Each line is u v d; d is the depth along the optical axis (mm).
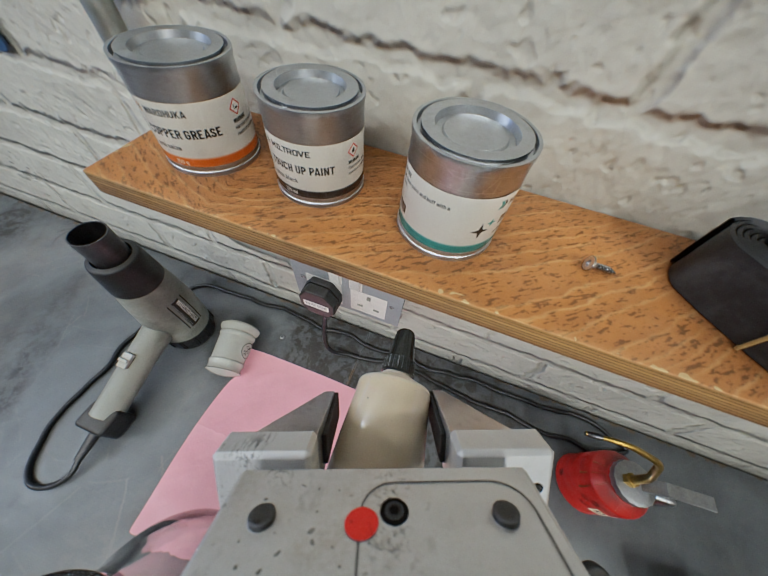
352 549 60
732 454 419
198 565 57
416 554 59
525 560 57
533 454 87
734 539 392
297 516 67
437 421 116
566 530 381
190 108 162
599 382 393
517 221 198
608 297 168
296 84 160
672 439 445
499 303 159
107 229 300
